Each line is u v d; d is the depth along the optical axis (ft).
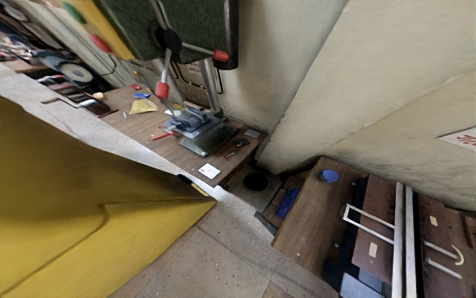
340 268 1.261
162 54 0.848
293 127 1.897
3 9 3.053
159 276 2.967
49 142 0.959
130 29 0.666
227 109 2.764
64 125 5.810
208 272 3.047
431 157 1.460
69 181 0.720
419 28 0.701
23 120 1.004
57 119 6.030
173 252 3.243
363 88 1.060
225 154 2.316
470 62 0.712
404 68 0.853
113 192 0.891
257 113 2.364
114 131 5.726
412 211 1.510
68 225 0.517
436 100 1.049
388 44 0.801
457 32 0.657
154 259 2.989
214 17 0.945
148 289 2.833
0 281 0.446
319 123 1.594
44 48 4.687
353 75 1.020
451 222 1.775
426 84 0.865
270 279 3.024
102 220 0.645
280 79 1.572
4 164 0.564
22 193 0.501
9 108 1.036
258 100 2.066
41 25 4.044
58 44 4.348
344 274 1.189
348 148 1.975
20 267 0.464
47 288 0.683
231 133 2.525
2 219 0.396
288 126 1.934
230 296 2.826
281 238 1.567
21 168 0.600
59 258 0.582
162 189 1.756
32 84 7.822
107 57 3.596
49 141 1.049
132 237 1.034
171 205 1.336
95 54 3.848
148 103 3.075
